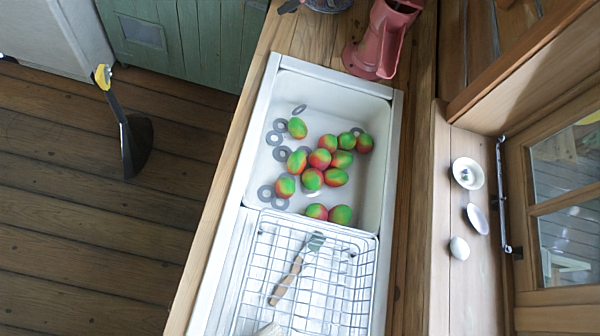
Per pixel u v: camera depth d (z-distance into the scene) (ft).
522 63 2.444
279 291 2.838
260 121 3.422
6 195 5.377
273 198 3.782
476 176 2.983
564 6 2.120
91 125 6.087
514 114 2.900
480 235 2.812
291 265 2.993
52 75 6.297
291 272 2.917
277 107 4.270
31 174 5.573
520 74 2.510
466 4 3.595
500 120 3.002
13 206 5.337
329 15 4.259
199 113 6.607
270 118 4.189
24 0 4.454
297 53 3.922
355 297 2.998
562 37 2.179
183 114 6.531
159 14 5.120
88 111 6.174
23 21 4.829
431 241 2.704
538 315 2.356
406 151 3.706
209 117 6.618
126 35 6.287
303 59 3.906
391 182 3.457
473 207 2.860
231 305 2.774
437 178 2.939
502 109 2.874
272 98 4.198
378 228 3.299
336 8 4.207
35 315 4.860
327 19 4.226
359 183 4.093
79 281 5.132
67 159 5.782
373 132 4.276
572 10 2.048
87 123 6.086
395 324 2.981
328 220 3.702
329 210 3.743
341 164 3.919
